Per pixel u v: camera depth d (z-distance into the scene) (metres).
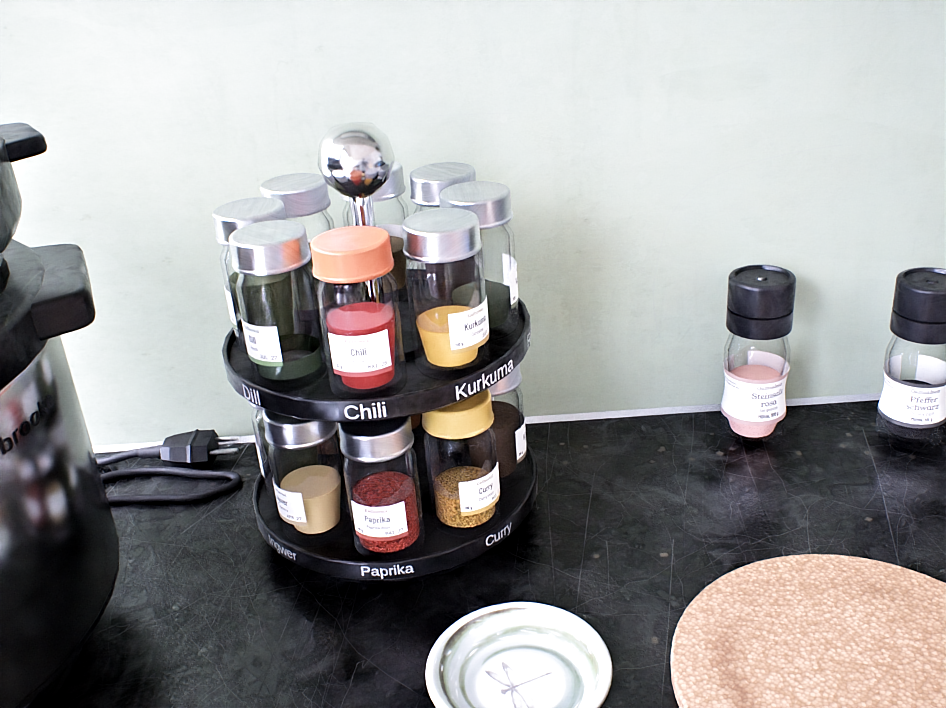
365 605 0.589
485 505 0.594
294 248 0.523
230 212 0.572
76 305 0.475
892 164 0.678
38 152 0.491
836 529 0.622
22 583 0.460
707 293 0.720
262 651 0.560
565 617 0.535
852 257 0.709
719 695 0.495
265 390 0.545
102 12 0.627
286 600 0.598
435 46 0.639
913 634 0.522
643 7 0.630
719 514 0.644
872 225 0.698
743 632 0.533
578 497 0.673
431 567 0.581
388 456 0.552
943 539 0.605
